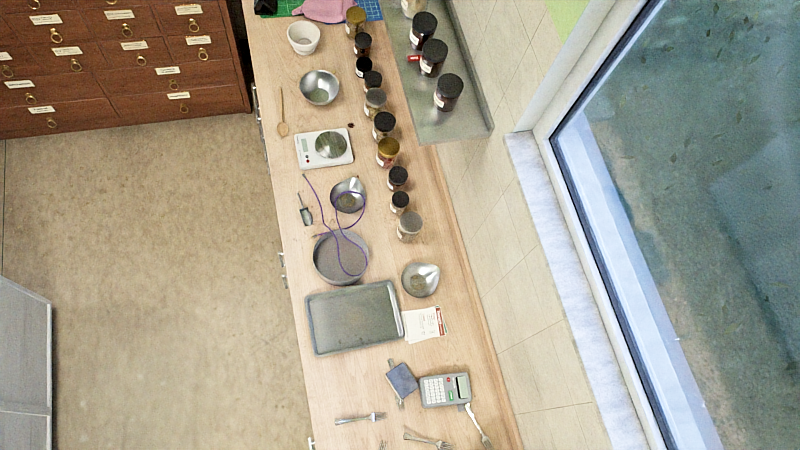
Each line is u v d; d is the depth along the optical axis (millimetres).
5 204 2719
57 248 2671
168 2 2269
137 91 2721
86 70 2514
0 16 2146
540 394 1519
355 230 1985
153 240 2753
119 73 2577
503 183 1521
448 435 1756
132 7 2248
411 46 1615
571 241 1310
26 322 2247
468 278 1919
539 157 1392
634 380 1170
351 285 1903
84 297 2601
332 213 1998
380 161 2050
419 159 2140
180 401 2485
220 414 2487
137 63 2514
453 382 1780
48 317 2434
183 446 2416
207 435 2446
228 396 2521
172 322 2613
